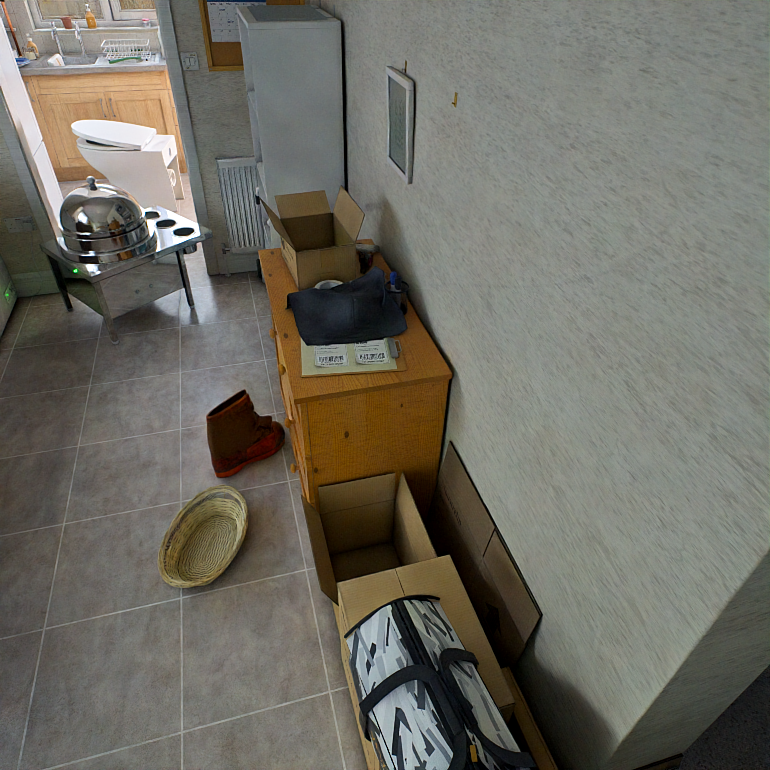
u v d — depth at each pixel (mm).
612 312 955
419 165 1758
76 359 3044
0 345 3131
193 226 3345
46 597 1984
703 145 724
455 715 1010
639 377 914
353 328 1857
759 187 658
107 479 2402
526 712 1413
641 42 799
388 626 1210
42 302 3483
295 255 1981
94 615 1936
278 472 2447
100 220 2891
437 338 1848
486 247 1387
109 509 2281
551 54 1008
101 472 2431
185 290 3376
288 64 2393
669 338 836
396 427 1811
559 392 1161
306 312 1852
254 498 2336
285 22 2300
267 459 2505
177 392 2847
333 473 1867
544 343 1189
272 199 2727
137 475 2422
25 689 1748
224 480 2408
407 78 1694
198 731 1666
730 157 689
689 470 838
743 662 1015
